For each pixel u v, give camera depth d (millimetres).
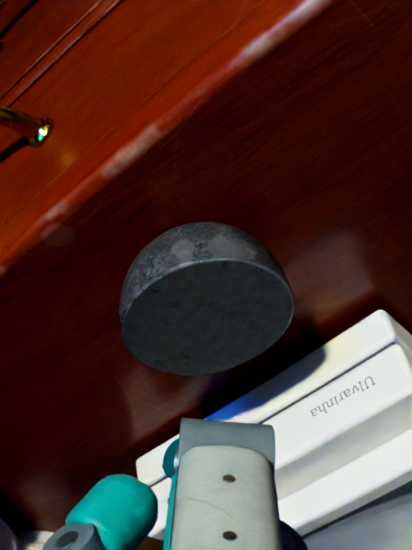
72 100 412
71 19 483
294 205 333
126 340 325
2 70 530
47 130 409
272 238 346
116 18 430
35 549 504
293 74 281
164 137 293
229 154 305
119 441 452
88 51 433
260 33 272
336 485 392
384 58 283
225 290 313
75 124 393
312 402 388
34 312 353
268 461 125
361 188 332
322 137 307
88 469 471
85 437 442
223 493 112
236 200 324
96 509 187
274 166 314
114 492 192
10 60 528
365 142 313
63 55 458
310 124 301
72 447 448
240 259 301
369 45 277
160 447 448
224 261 300
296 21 266
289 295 323
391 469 375
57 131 405
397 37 276
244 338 339
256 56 274
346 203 338
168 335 328
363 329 389
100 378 401
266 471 121
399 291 393
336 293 384
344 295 387
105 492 192
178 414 441
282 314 332
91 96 397
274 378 414
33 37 519
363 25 270
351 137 310
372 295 391
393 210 347
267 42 270
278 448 389
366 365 377
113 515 186
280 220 338
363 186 332
